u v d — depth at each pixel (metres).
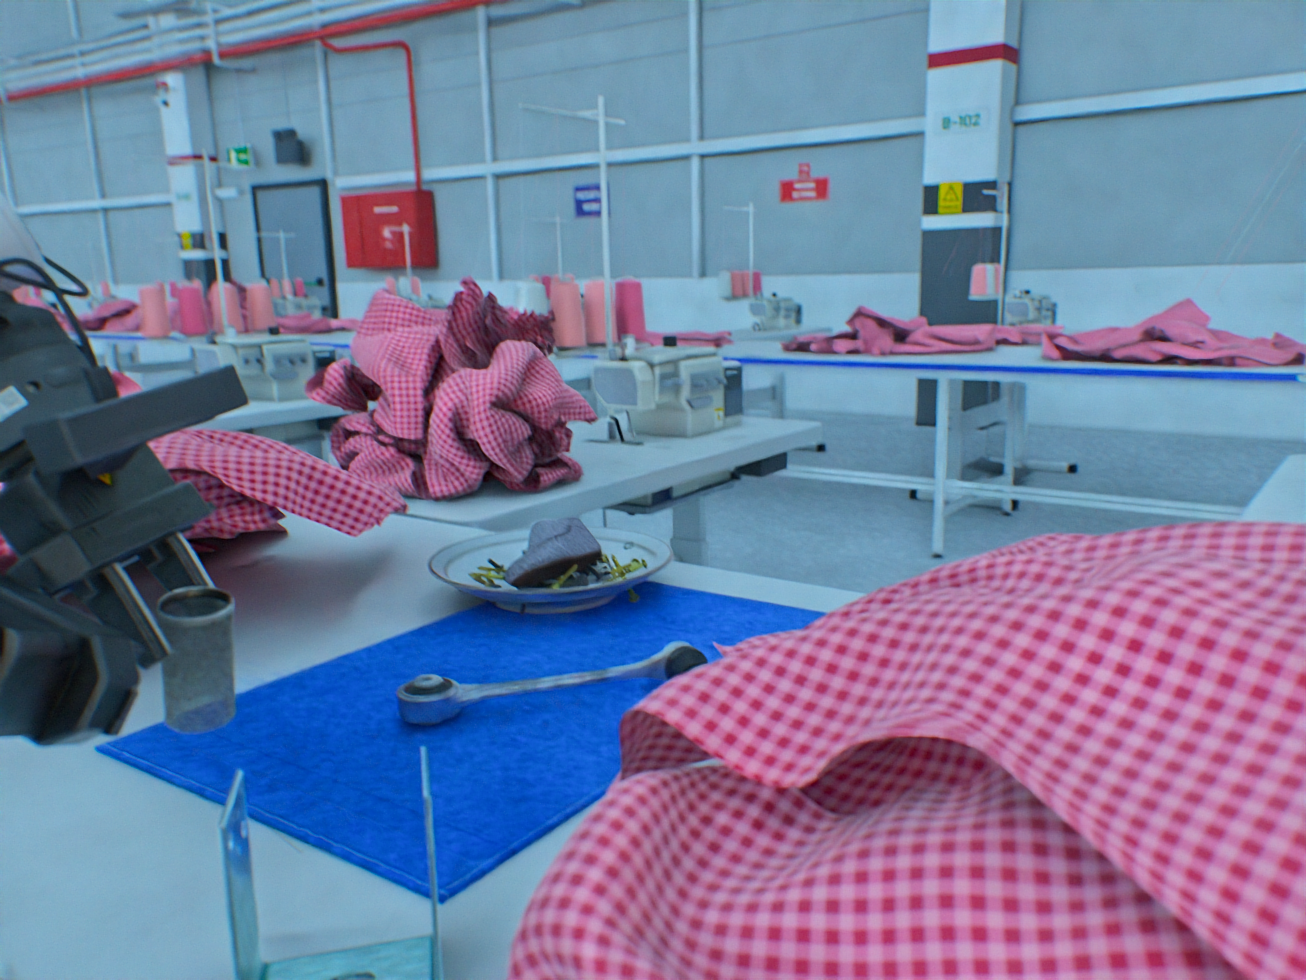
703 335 5.205
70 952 0.608
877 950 0.422
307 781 0.790
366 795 0.766
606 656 1.029
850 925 0.432
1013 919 0.407
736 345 5.191
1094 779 0.413
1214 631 0.437
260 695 0.955
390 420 1.781
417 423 1.777
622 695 0.934
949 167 7.130
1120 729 0.428
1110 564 0.525
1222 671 0.427
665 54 8.578
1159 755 0.413
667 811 0.490
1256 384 3.440
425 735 0.863
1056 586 0.533
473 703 0.925
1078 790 0.411
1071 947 0.390
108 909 0.647
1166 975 0.372
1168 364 3.732
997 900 0.413
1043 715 0.444
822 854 0.471
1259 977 0.340
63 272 0.677
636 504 2.263
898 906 0.426
